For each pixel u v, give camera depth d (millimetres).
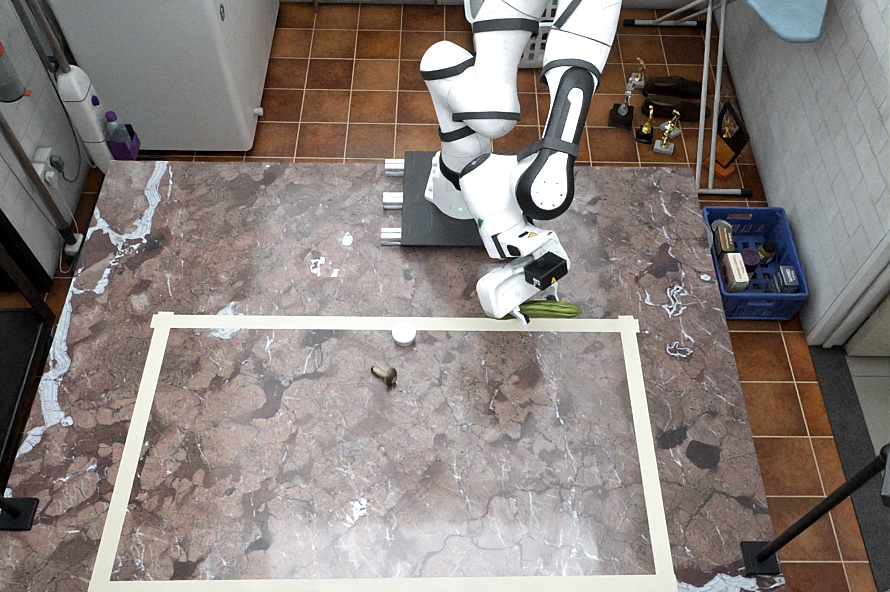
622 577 1448
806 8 2345
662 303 1781
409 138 3255
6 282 2742
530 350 1705
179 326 1715
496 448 1580
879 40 2324
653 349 1715
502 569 1450
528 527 1494
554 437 1596
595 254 1852
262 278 1790
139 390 1628
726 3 2980
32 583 1415
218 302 1751
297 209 1902
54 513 1485
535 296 1783
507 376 1669
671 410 1636
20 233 2615
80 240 2852
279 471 1542
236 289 1772
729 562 1468
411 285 1790
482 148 1694
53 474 1526
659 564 1462
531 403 1636
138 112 2958
